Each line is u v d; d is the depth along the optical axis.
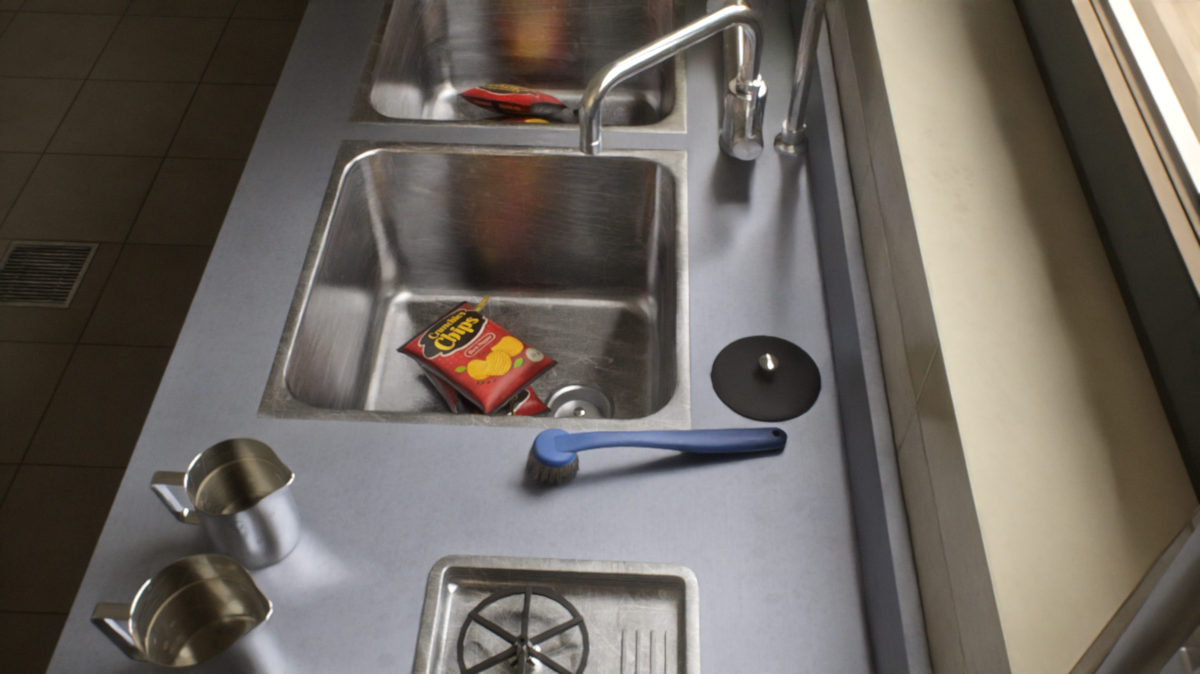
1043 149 0.956
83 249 2.505
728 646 0.918
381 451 1.048
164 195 2.624
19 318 2.364
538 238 1.440
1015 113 0.989
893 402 0.946
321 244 1.234
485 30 1.740
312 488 1.021
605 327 1.483
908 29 1.076
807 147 1.337
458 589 0.976
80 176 2.668
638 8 1.698
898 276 0.944
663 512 1.004
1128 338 0.813
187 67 2.961
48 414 2.195
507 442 1.055
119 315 2.370
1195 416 0.688
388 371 1.433
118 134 2.774
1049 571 0.687
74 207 2.595
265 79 2.927
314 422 1.071
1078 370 0.793
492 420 1.071
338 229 1.286
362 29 1.512
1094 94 0.855
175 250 2.501
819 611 0.939
